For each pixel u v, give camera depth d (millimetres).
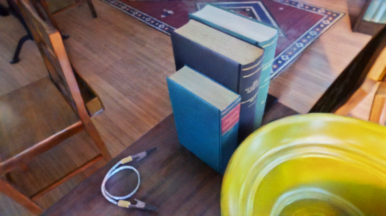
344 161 453
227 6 2520
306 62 1896
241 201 409
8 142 1045
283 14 2332
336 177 469
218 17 460
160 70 1993
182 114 496
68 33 2463
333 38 2046
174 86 452
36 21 947
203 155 540
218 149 473
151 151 578
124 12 2628
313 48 1992
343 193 470
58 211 518
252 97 433
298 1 2453
